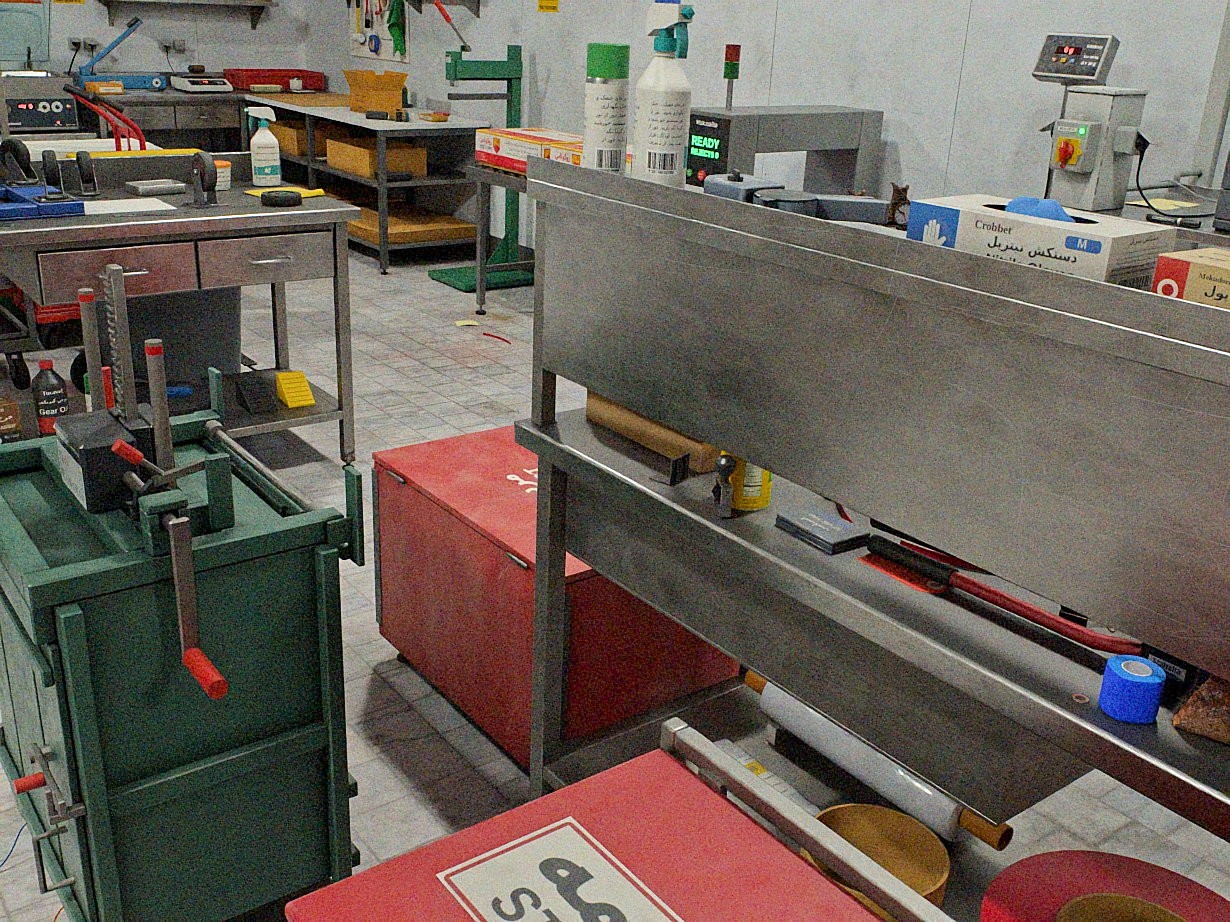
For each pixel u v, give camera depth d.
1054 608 1.426
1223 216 3.017
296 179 8.629
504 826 0.991
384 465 2.706
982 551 1.283
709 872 0.949
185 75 7.998
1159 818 2.474
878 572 1.497
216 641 1.814
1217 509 1.066
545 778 2.187
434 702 2.760
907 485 1.350
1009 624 1.384
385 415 4.620
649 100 1.669
